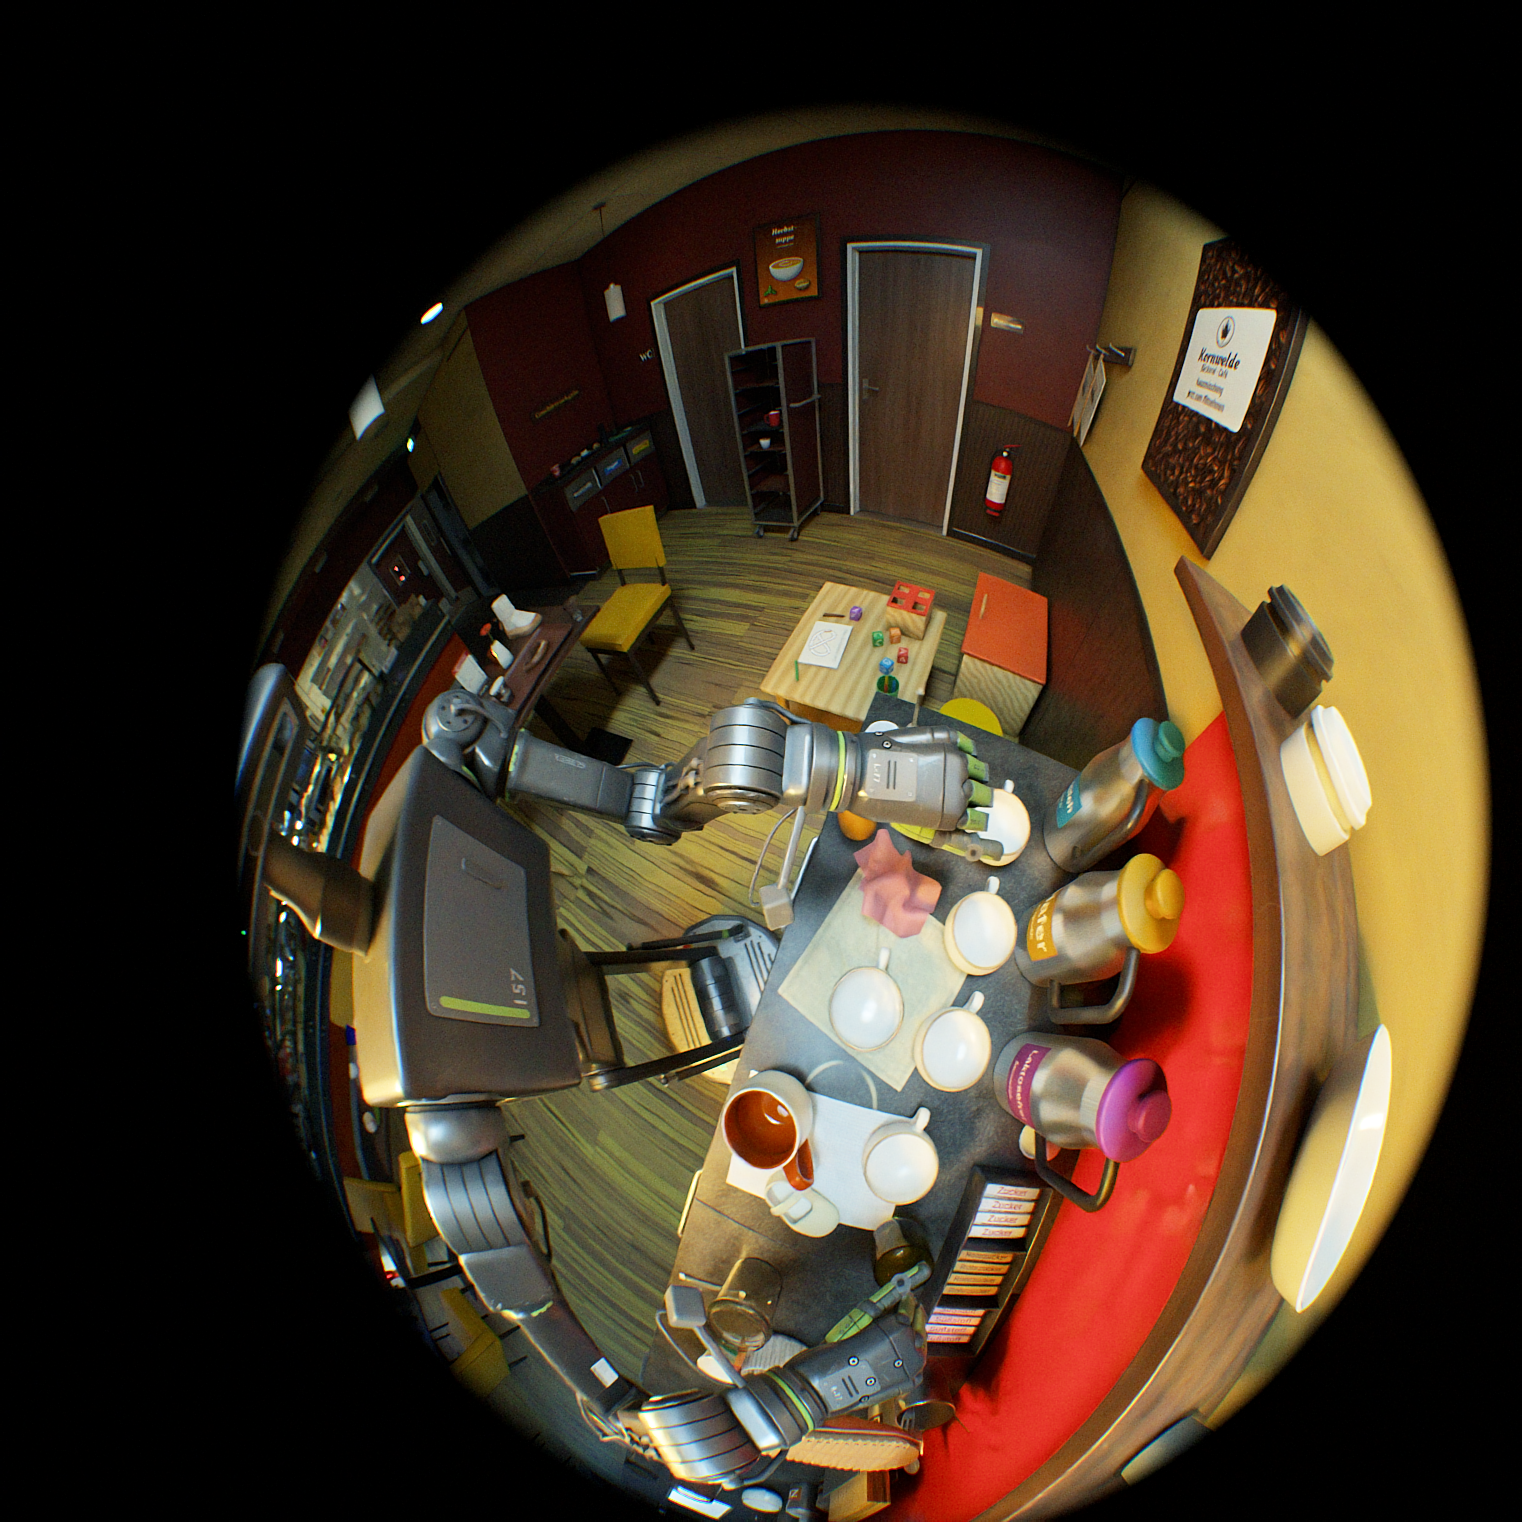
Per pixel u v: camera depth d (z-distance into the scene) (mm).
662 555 1405
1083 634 1024
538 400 992
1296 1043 75
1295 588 165
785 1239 338
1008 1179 337
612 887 1442
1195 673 416
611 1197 921
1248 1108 80
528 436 1144
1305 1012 79
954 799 284
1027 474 1764
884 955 439
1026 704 1523
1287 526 148
